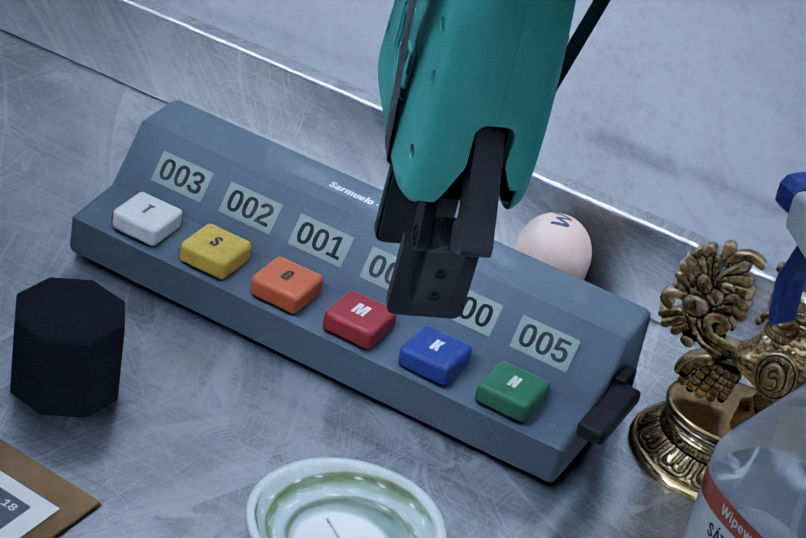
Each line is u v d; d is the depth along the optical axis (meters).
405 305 0.861
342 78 1.350
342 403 1.099
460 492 1.055
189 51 1.293
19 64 1.334
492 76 0.760
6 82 1.313
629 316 1.097
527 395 1.063
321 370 1.110
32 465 1.013
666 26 1.215
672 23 1.212
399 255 0.845
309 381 1.110
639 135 1.257
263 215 1.149
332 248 1.135
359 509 1.017
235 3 1.366
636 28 1.226
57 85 1.319
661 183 1.264
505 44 0.753
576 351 1.087
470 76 0.759
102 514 0.997
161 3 1.398
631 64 1.238
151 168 1.175
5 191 1.211
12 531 0.971
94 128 1.284
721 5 1.191
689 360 1.086
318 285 1.120
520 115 0.773
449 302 0.853
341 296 1.127
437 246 0.817
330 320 1.096
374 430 1.085
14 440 1.030
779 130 1.208
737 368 1.081
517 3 0.745
